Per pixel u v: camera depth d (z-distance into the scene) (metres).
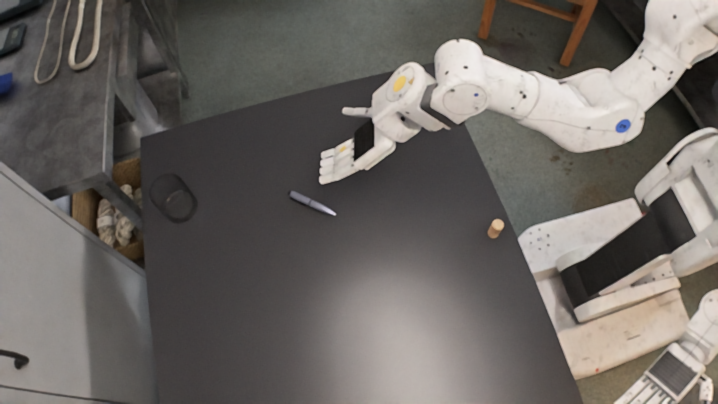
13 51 1.179
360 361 0.838
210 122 1.105
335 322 0.874
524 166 1.942
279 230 0.966
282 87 2.196
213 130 1.093
